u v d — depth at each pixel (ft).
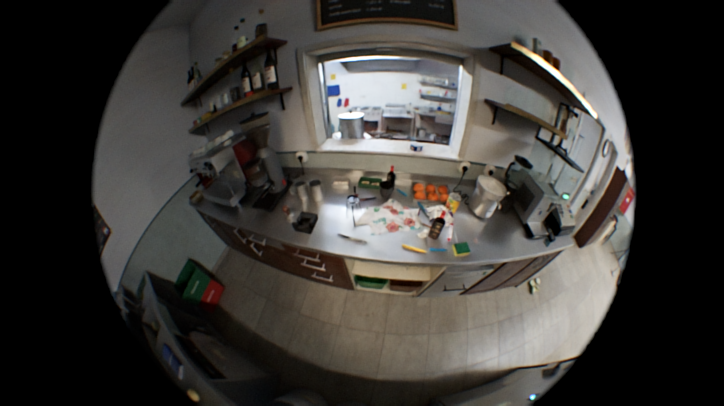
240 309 3.190
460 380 1.356
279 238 2.351
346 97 12.702
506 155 2.535
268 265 4.417
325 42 1.873
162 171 1.970
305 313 3.547
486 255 1.850
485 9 0.737
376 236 2.374
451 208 2.546
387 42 1.802
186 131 2.695
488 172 2.816
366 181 3.510
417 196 2.936
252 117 2.132
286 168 3.921
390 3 1.219
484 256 1.846
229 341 2.078
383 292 3.813
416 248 2.113
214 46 1.546
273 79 2.050
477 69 1.669
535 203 1.792
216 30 1.189
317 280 3.924
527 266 2.042
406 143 3.425
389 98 12.243
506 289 3.243
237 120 3.160
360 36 1.758
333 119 14.429
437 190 3.144
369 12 1.402
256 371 1.283
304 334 3.000
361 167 3.570
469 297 3.501
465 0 0.773
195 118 2.929
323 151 3.351
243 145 2.780
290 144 3.470
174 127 2.133
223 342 1.788
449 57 2.046
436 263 1.924
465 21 1.123
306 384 1.665
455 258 1.927
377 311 3.653
